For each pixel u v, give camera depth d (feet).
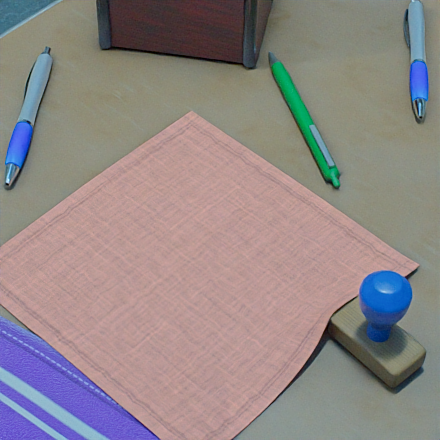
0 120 2.698
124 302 2.343
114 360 2.246
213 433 2.134
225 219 2.491
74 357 2.240
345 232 2.467
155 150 2.627
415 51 2.810
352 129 2.680
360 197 2.540
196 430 2.136
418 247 2.446
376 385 2.217
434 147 2.643
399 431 2.148
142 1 2.732
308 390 2.210
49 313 2.323
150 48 2.837
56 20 2.942
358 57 2.848
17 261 2.413
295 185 2.557
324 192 2.549
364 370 2.240
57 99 2.745
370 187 2.559
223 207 2.514
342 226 2.479
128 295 2.355
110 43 2.847
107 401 2.178
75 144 2.646
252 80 2.790
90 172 2.587
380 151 2.633
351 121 2.697
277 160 2.613
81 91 2.763
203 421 2.153
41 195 2.541
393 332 2.223
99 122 2.693
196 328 2.302
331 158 2.559
